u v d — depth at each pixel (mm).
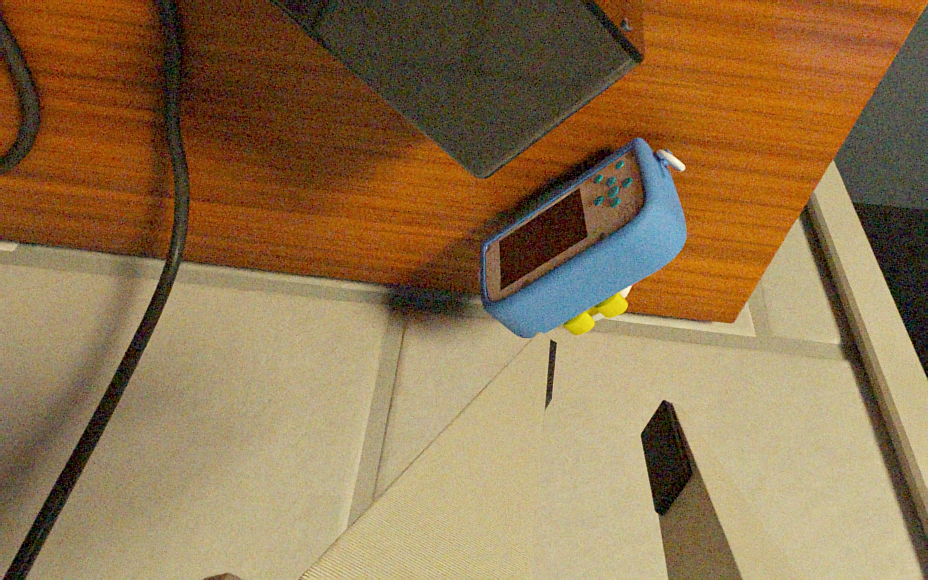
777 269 462
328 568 58
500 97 216
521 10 195
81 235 391
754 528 111
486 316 414
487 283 325
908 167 1391
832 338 427
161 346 376
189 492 325
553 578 316
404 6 197
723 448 369
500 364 390
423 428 359
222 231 381
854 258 456
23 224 387
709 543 106
